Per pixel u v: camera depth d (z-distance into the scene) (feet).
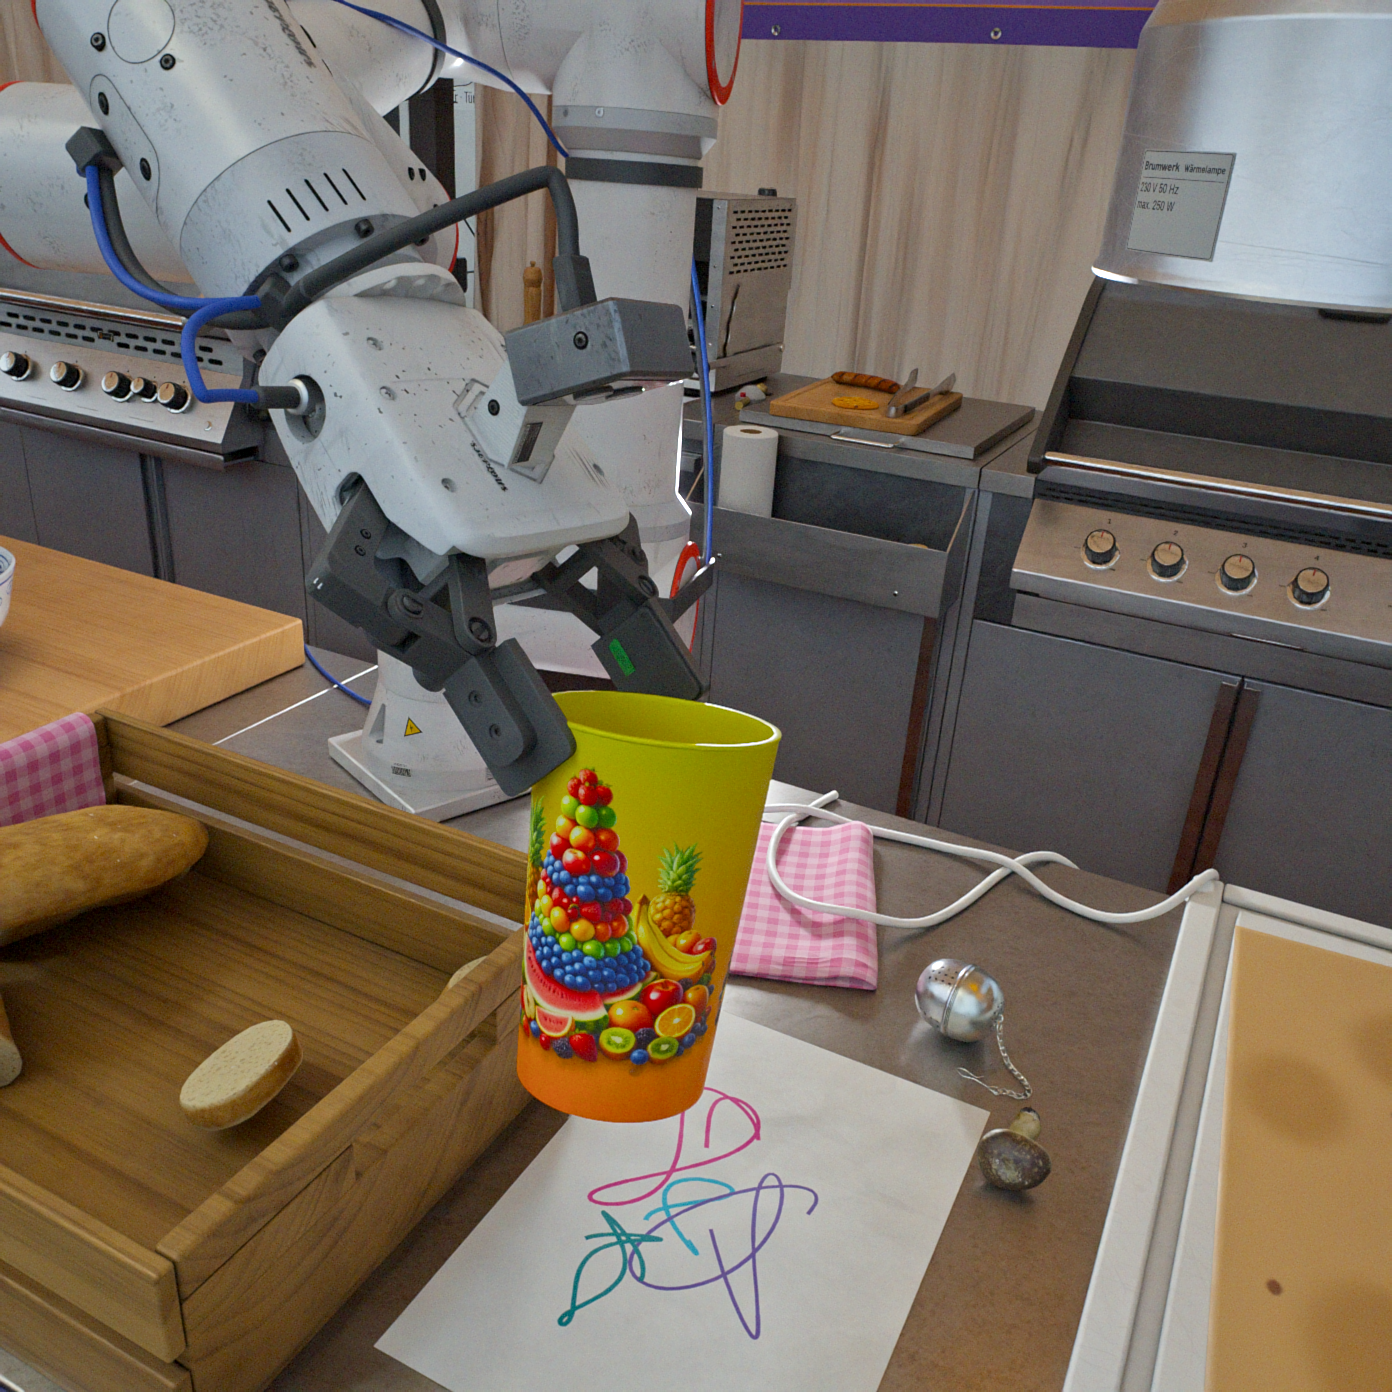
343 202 1.289
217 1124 2.055
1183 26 1.596
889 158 9.637
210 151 1.286
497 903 2.471
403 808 3.204
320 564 1.138
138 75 1.303
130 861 2.391
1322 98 1.480
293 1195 1.704
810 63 9.579
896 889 3.076
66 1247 1.575
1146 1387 1.772
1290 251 1.547
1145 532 6.882
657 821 1.194
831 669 8.205
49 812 2.767
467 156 19.984
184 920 2.732
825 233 10.056
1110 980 2.786
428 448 1.217
